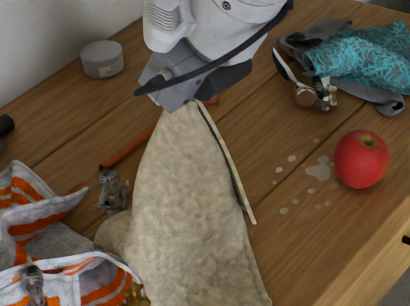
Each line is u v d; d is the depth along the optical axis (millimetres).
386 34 1462
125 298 1029
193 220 994
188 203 996
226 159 983
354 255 1074
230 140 1276
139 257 988
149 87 798
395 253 1238
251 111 1328
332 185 1180
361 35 1466
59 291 977
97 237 1084
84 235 1142
